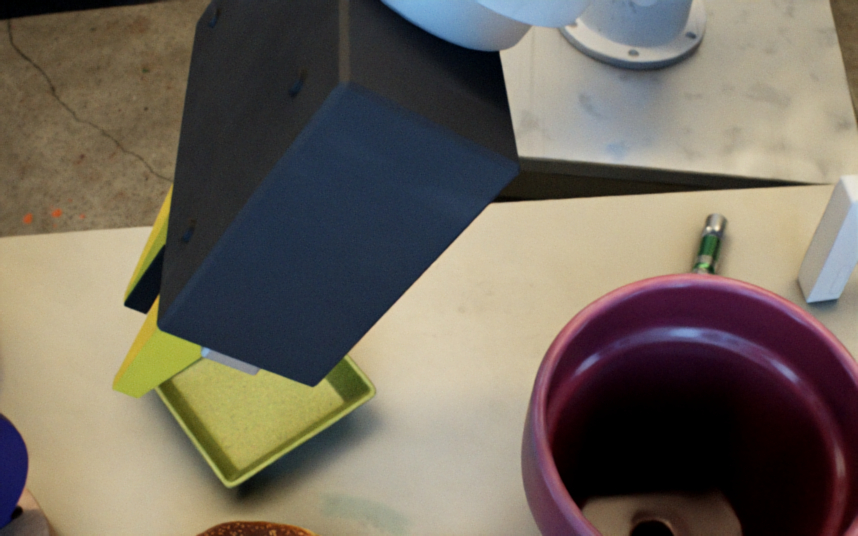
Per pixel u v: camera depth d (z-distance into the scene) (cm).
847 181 56.5
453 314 61.6
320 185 25.2
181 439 56.7
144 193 162.1
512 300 62.3
